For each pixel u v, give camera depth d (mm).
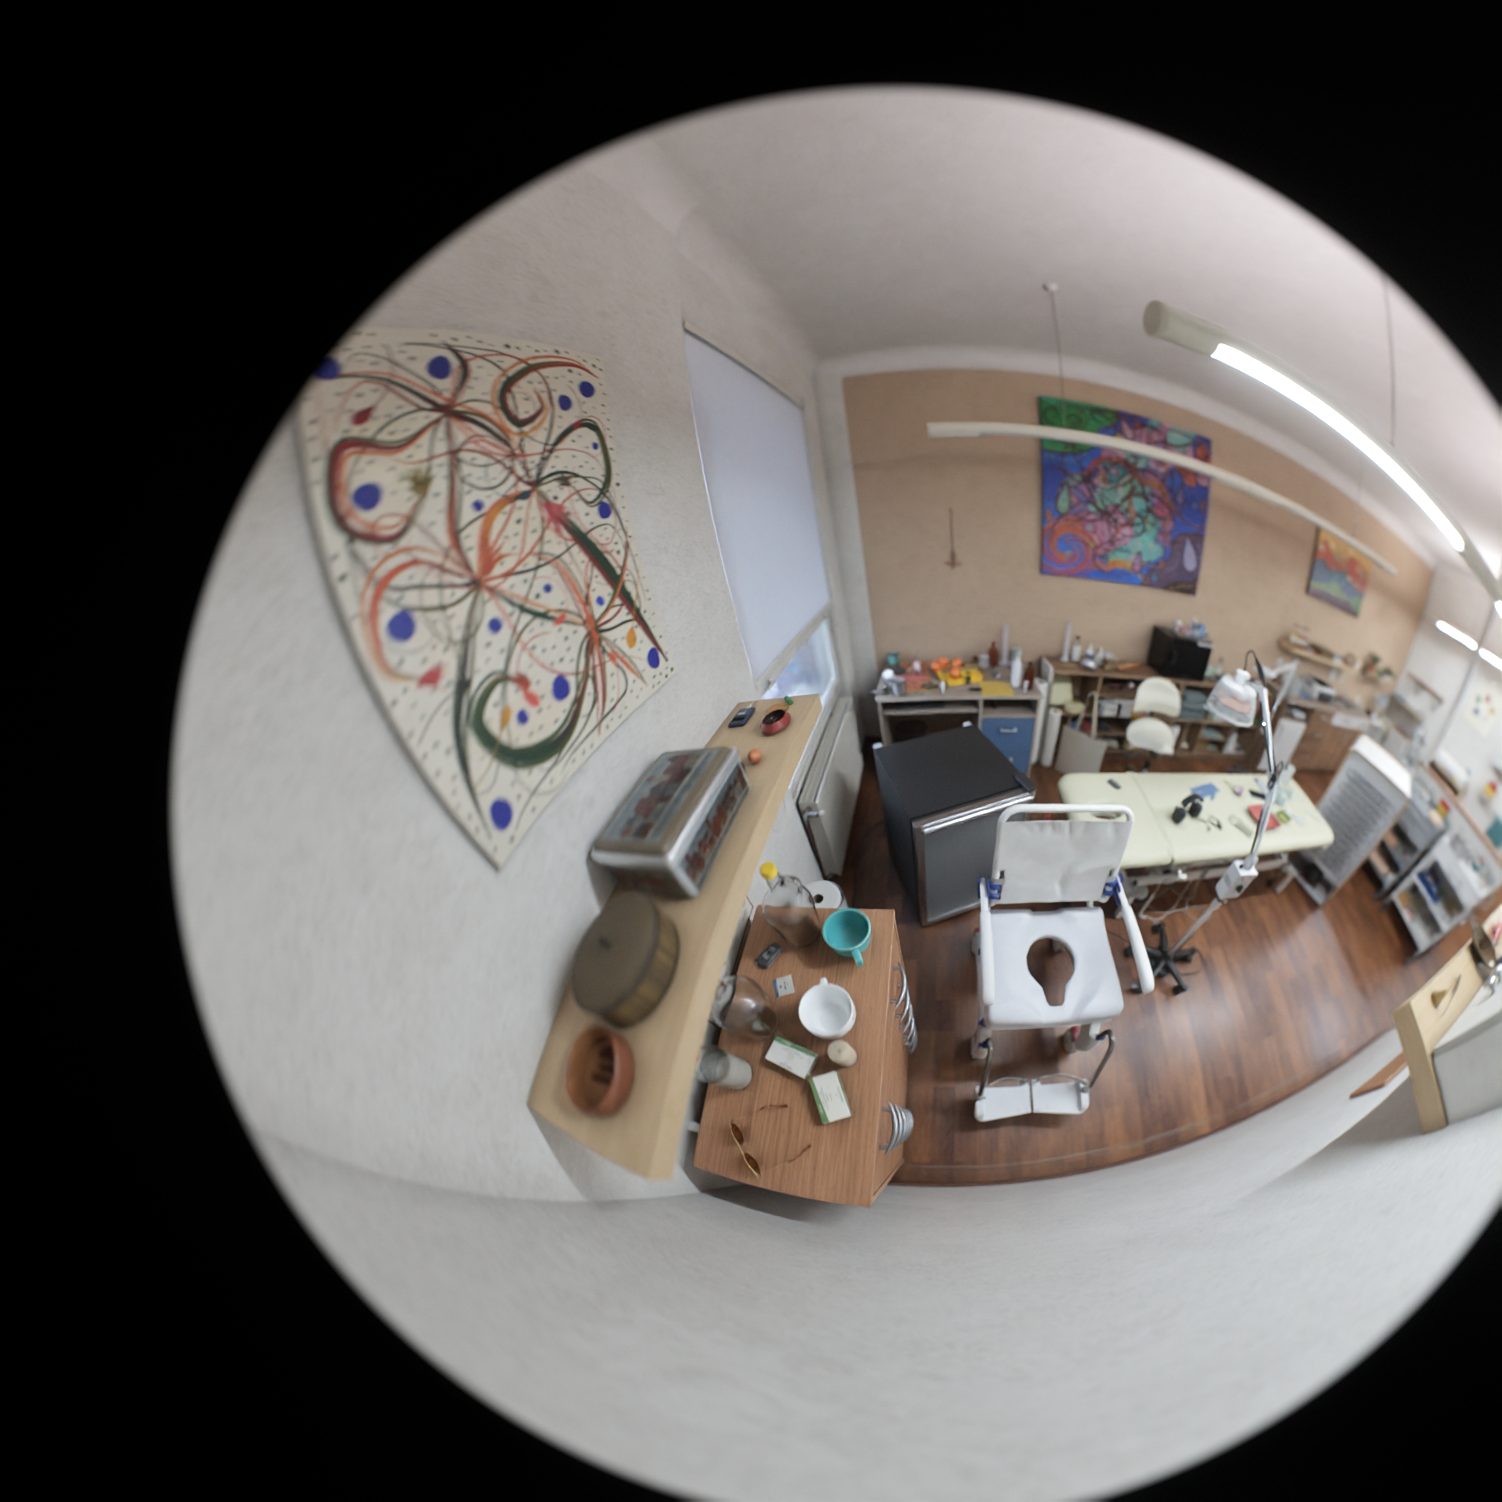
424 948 183
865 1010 790
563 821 449
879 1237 461
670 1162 270
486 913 290
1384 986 888
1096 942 1208
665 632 684
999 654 2733
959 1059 1453
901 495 1957
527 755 361
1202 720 2525
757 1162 522
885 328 903
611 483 390
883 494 1956
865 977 853
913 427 1603
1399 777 885
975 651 2736
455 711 235
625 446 395
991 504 1947
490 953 283
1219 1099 994
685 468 599
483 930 280
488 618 256
